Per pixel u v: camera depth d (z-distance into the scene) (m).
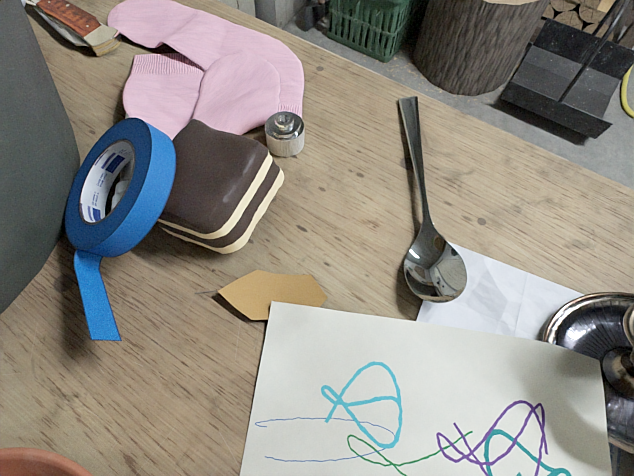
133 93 0.359
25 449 0.219
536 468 0.243
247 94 0.367
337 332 0.278
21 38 0.239
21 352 0.270
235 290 0.288
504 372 0.268
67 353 0.270
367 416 0.255
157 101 0.361
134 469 0.241
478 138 0.363
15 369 0.265
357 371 0.267
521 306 0.290
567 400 0.246
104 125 0.361
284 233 0.315
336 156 0.351
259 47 0.407
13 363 0.267
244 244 0.293
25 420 0.251
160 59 0.396
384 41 1.565
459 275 0.286
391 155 0.353
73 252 0.304
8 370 0.265
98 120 0.364
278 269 0.301
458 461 0.244
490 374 0.268
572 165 0.352
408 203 0.330
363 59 1.652
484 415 0.256
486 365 0.270
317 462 0.243
